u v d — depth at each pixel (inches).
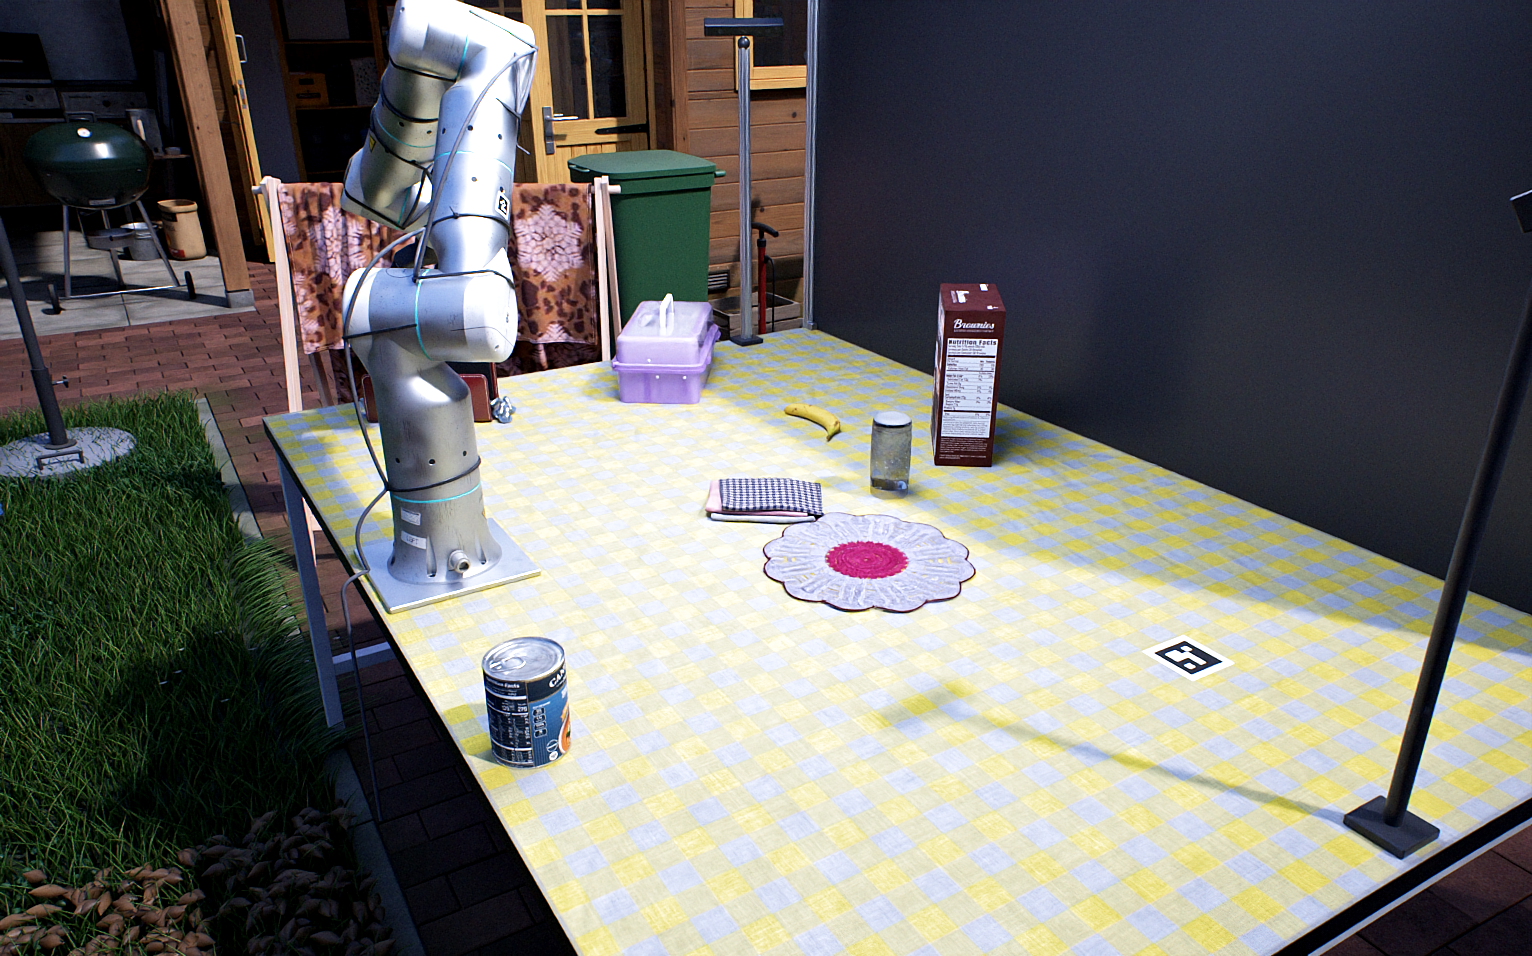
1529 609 58.80
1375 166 60.58
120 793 90.72
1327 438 66.25
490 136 58.22
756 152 207.58
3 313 234.64
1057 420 84.61
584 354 135.23
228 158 289.26
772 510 69.43
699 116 199.44
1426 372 60.57
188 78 220.79
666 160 176.18
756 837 43.26
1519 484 57.86
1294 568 63.54
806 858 42.21
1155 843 43.03
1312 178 63.69
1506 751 48.35
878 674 53.55
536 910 81.06
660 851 42.59
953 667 54.13
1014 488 73.97
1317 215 63.89
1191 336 72.82
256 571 125.57
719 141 203.04
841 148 100.70
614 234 174.12
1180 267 72.43
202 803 87.90
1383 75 59.29
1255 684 52.89
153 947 75.18
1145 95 72.01
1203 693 52.20
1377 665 54.40
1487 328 57.55
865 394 91.92
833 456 79.35
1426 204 58.78
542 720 46.41
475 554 62.24
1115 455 79.23
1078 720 50.23
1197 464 74.55
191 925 79.36
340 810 87.11
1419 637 56.75
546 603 60.04
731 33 95.04
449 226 56.94
